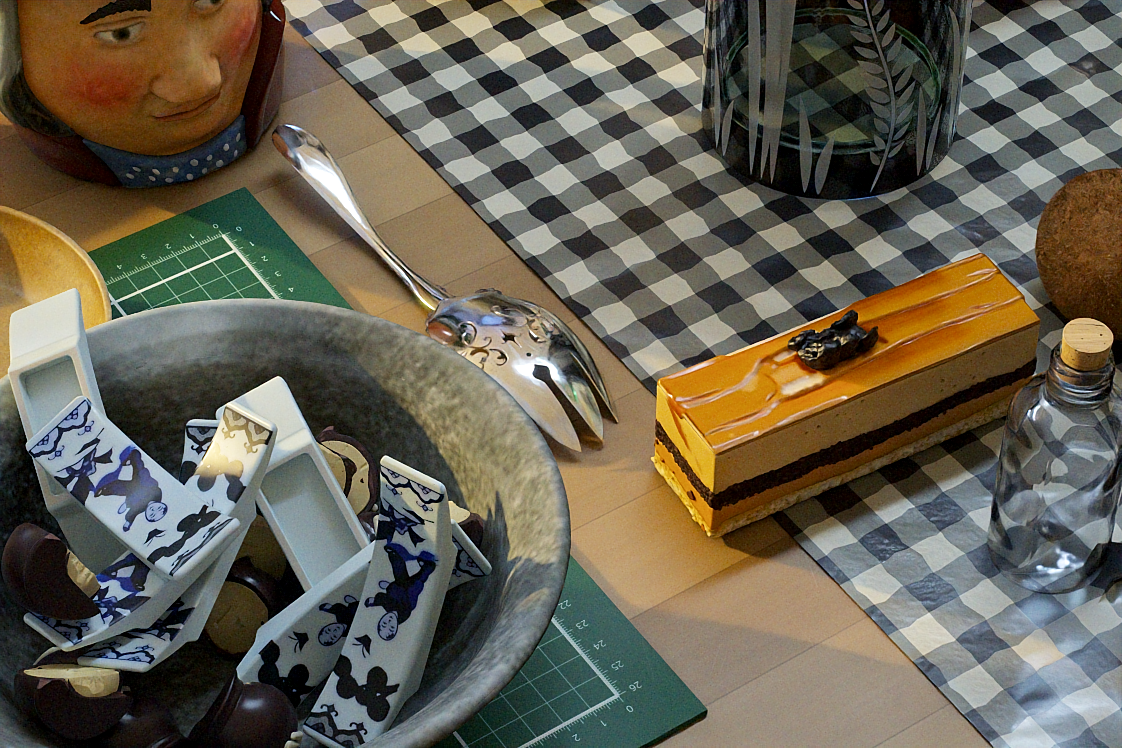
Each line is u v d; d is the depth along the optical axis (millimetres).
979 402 872
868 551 842
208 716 746
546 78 1020
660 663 808
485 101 1010
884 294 869
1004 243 948
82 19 909
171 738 733
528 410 874
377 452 825
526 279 938
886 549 843
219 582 758
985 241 949
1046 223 905
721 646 816
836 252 945
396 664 756
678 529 851
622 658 809
